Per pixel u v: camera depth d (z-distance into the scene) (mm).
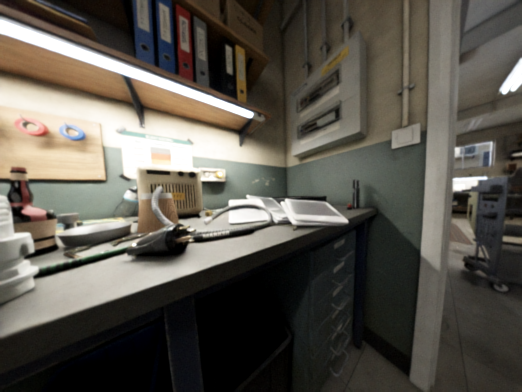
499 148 3332
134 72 398
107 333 130
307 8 855
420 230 501
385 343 616
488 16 1139
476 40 1222
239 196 899
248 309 771
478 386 505
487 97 2223
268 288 653
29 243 120
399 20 502
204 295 188
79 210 488
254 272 240
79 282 134
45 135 428
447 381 526
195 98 553
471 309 838
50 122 433
